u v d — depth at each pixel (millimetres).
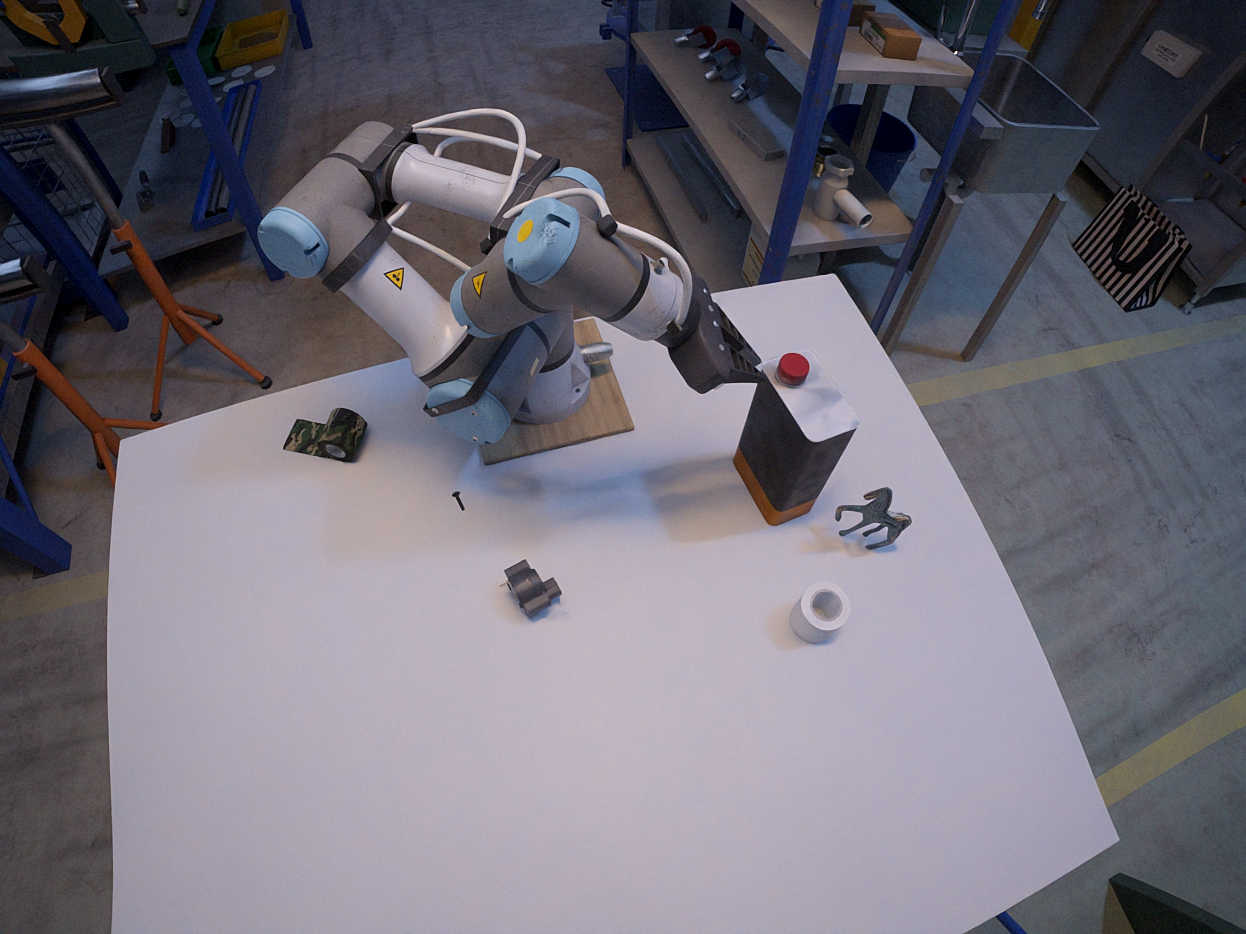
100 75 1014
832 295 1015
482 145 2375
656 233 2132
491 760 676
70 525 1561
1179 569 1585
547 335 725
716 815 654
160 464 837
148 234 1841
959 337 1966
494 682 718
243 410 883
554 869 622
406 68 2723
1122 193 1993
